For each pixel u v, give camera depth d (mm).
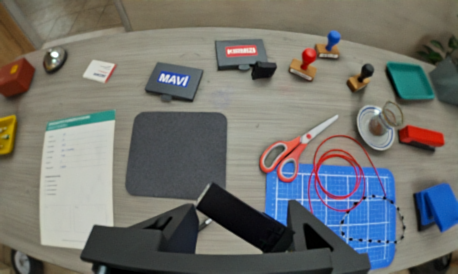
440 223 368
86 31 1767
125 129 487
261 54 540
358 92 541
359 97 536
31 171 445
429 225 433
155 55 547
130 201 443
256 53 540
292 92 529
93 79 522
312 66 528
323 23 1583
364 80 527
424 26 1344
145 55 547
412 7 1210
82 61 541
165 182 455
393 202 456
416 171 486
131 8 1433
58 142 470
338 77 550
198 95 516
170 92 500
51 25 1820
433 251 424
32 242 394
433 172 487
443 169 491
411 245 431
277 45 569
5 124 469
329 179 470
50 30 1796
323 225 106
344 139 501
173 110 504
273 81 535
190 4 1461
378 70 569
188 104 509
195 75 515
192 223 121
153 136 482
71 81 521
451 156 505
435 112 544
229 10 1527
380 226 442
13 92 489
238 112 508
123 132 485
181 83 507
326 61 563
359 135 506
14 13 1171
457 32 1246
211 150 478
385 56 589
